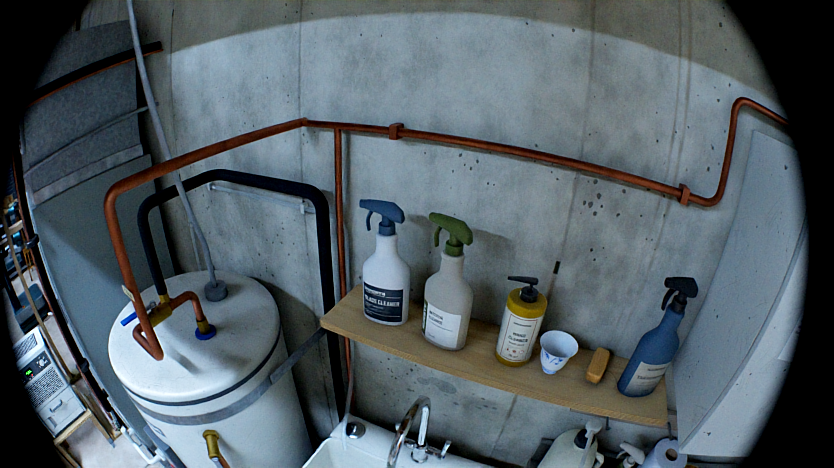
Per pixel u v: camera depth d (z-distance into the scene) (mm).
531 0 510
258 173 954
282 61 776
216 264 1240
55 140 713
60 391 1169
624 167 564
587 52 510
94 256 957
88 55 720
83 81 745
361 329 792
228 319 880
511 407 907
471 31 583
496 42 574
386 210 706
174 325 830
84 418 1300
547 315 753
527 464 929
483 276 785
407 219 810
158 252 1249
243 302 948
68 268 849
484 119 648
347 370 1086
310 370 1236
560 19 504
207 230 1182
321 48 721
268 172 935
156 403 643
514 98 607
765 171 352
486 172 690
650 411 556
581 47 511
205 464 780
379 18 641
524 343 665
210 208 1123
